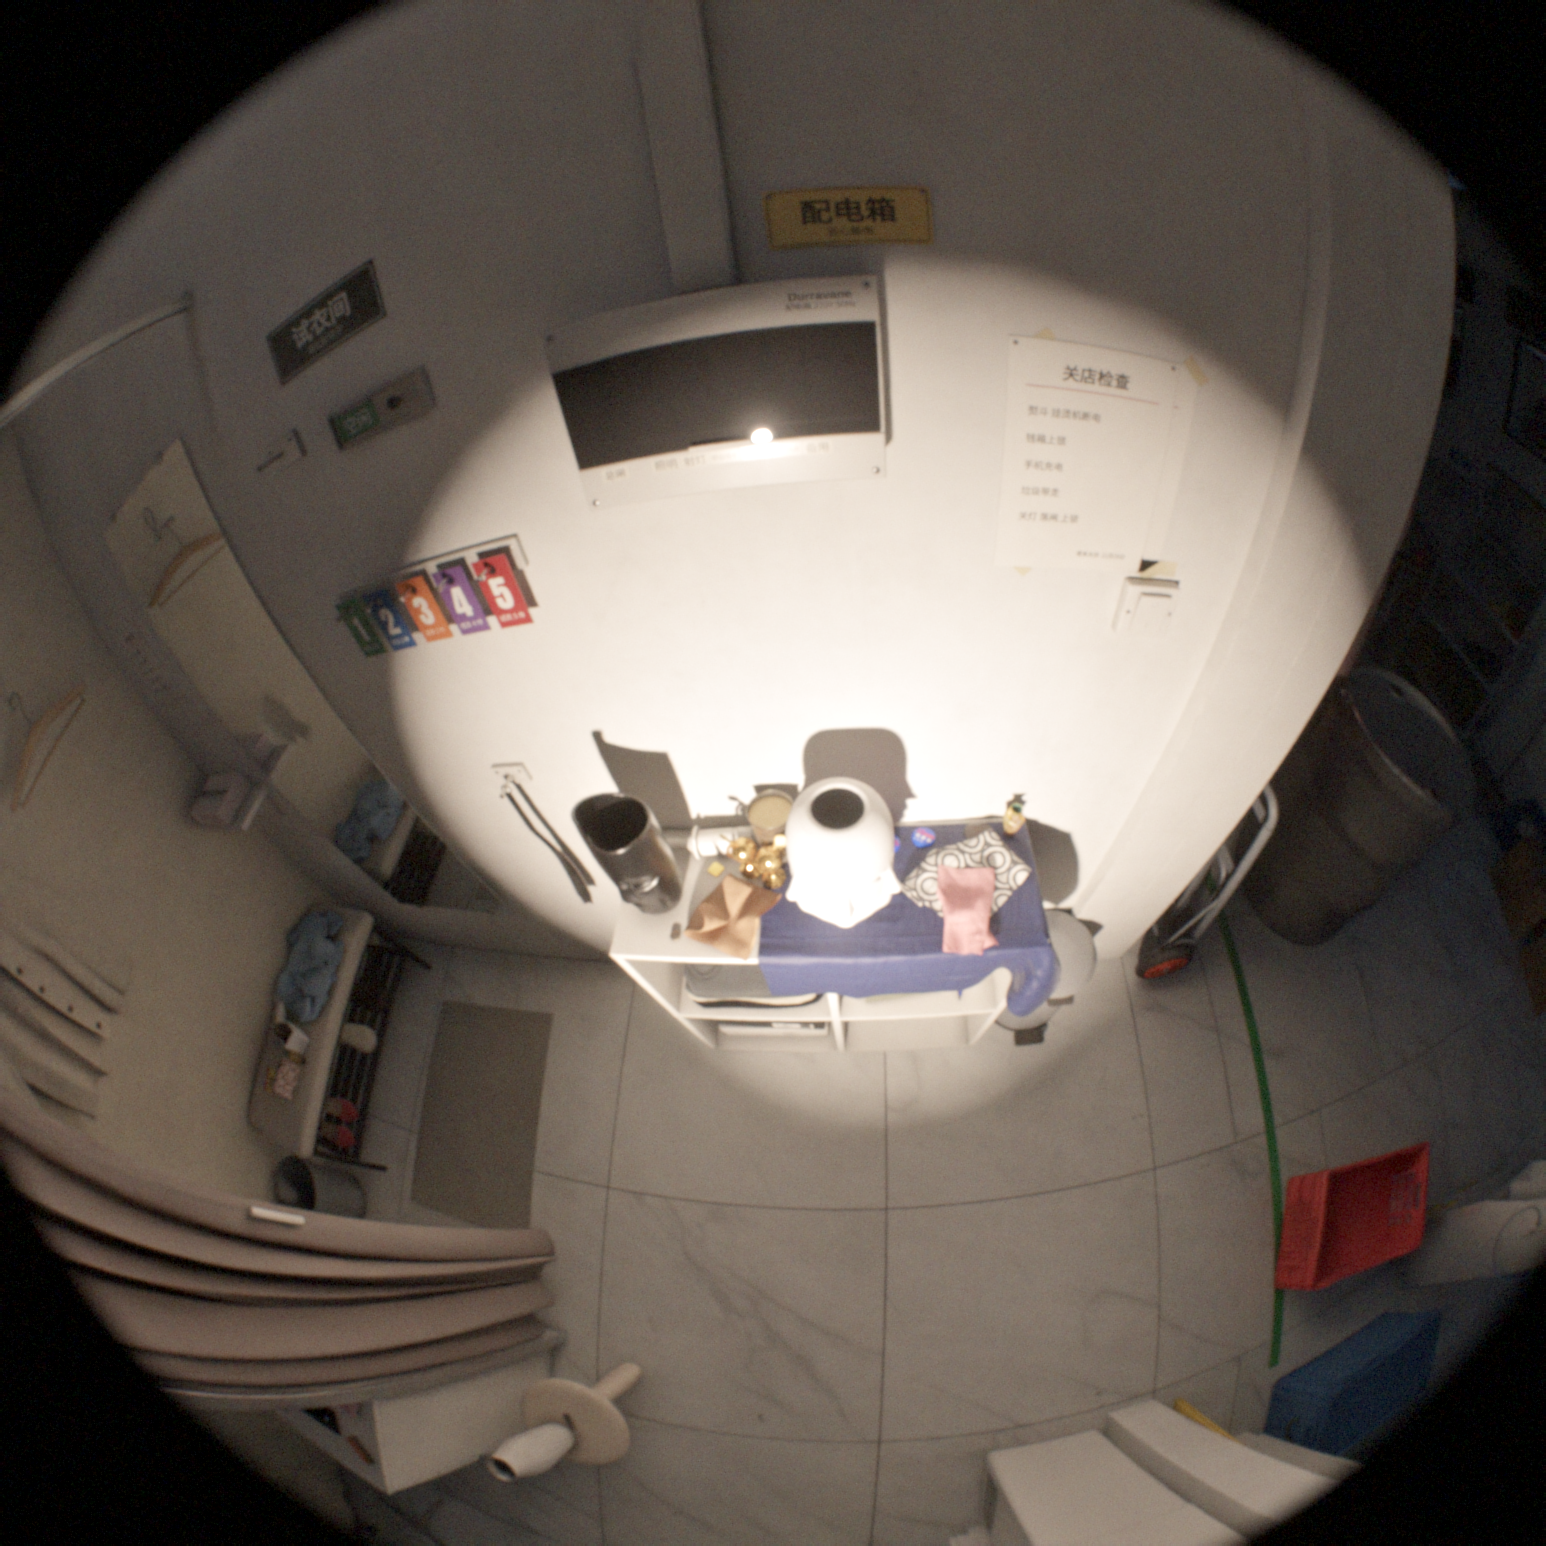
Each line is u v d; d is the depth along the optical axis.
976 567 0.657
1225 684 0.716
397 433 0.483
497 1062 1.540
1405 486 0.379
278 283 0.257
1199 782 0.905
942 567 0.660
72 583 0.437
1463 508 1.361
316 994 1.217
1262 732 0.790
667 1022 1.631
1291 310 0.298
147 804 0.815
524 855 1.247
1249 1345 0.612
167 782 0.899
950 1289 1.026
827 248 0.368
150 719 0.825
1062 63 0.142
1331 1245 0.723
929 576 0.672
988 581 0.671
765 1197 1.261
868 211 0.331
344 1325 0.360
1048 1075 1.399
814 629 0.745
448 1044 1.576
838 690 0.830
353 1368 0.300
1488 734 1.677
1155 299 0.354
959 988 1.027
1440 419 1.374
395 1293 0.506
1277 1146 1.052
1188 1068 1.313
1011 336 0.424
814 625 0.740
